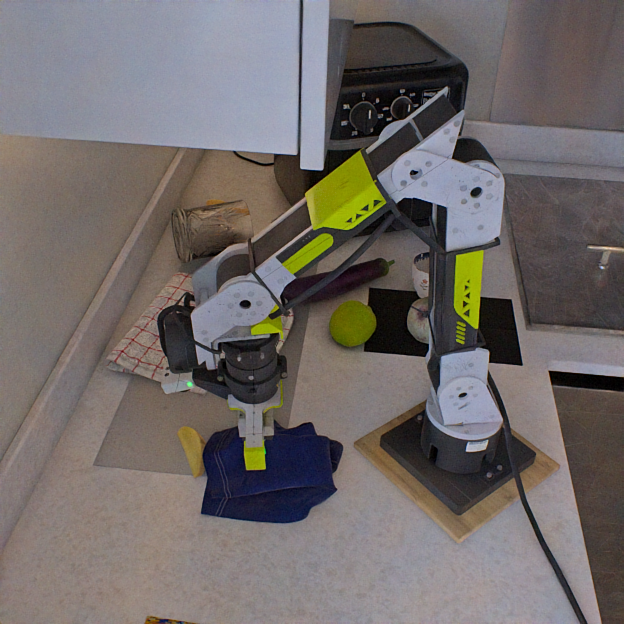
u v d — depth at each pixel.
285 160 1.435
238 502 0.913
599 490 1.299
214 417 1.027
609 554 1.397
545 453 0.988
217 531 0.882
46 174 0.917
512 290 1.278
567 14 1.491
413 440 0.969
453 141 0.673
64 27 0.566
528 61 1.553
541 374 1.111
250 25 0.549
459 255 0.744
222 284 0.746
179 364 0.798
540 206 1.494
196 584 0.826
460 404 0.871
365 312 1.118
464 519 0.891
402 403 1.057
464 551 0.866
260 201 1.505
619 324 1.193
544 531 0.890
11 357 0.866
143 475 0.946
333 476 0.950
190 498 0.919
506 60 1.557
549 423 1.031
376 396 1.067
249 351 0.786
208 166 1.621
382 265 1.263
